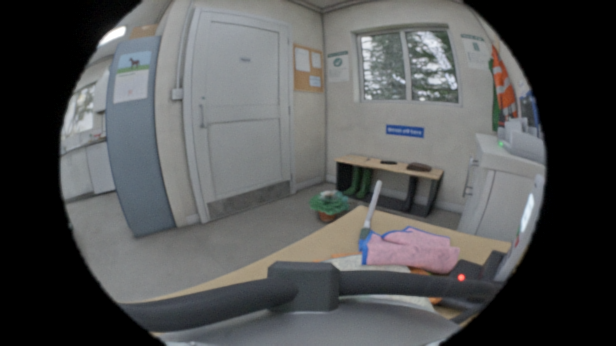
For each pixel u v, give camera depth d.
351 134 2.384
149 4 0.951
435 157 1.749
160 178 1.412
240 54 1.589
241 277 0.235
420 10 1.320
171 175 1.444
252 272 0.247
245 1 1.443
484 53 1.041
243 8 1.465
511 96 0.707
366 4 1.712
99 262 0.739
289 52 1.930
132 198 1.244
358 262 0.220
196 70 1.356
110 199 1.925
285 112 2.069
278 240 1.457
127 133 1.150
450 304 0.133
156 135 1.343
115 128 1.063
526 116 0.279
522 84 0.430
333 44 2.218
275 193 2.178
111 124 1.028
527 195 0.211
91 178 1.846
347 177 2.415
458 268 0.186
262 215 1.853
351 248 0.300
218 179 1.714
